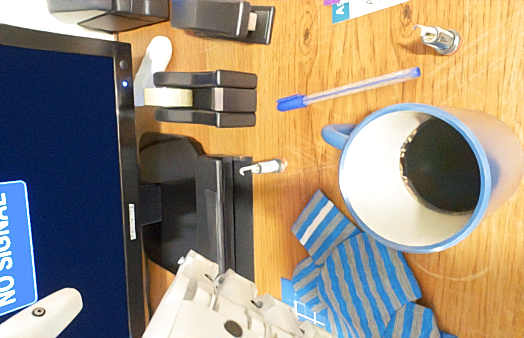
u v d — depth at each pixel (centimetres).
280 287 40.9
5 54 35.4
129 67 43.9
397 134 25.1
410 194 26.8
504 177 18.9
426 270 28.9
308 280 37.2
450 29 24.7
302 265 37.8
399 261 29.1
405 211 24.7
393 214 23.7
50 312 11.3
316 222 35.8
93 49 40.7
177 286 10.5
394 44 28.6
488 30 24.1
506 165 19.3
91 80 41.2
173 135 51.1
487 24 24.1
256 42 38.3
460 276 27.1
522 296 24.6
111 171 44.2
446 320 28.2
